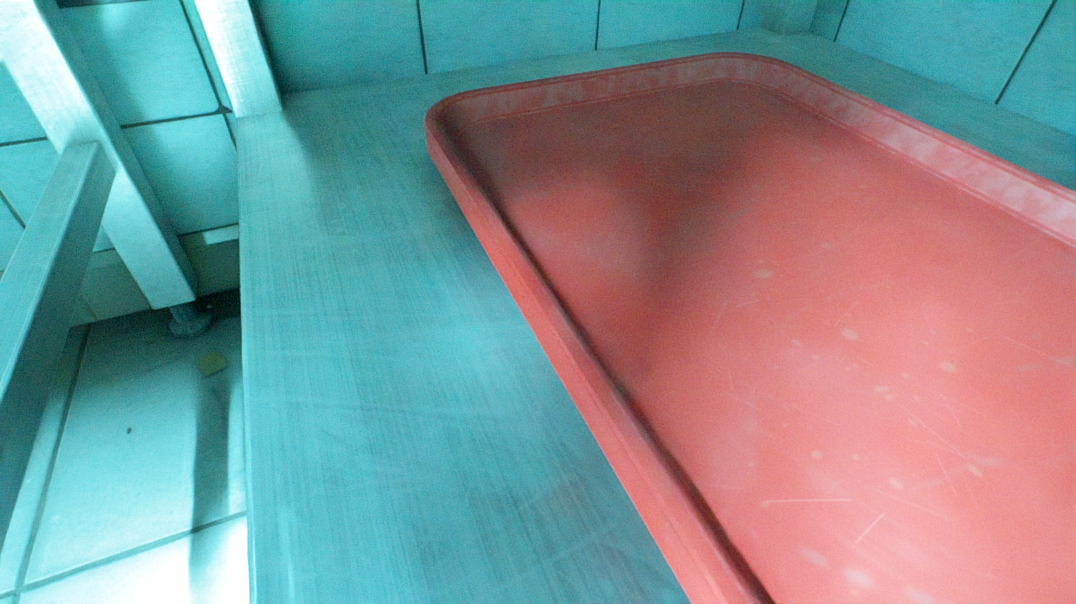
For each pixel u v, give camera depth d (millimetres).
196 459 471
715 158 371
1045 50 479
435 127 365
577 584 188
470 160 368
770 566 171
